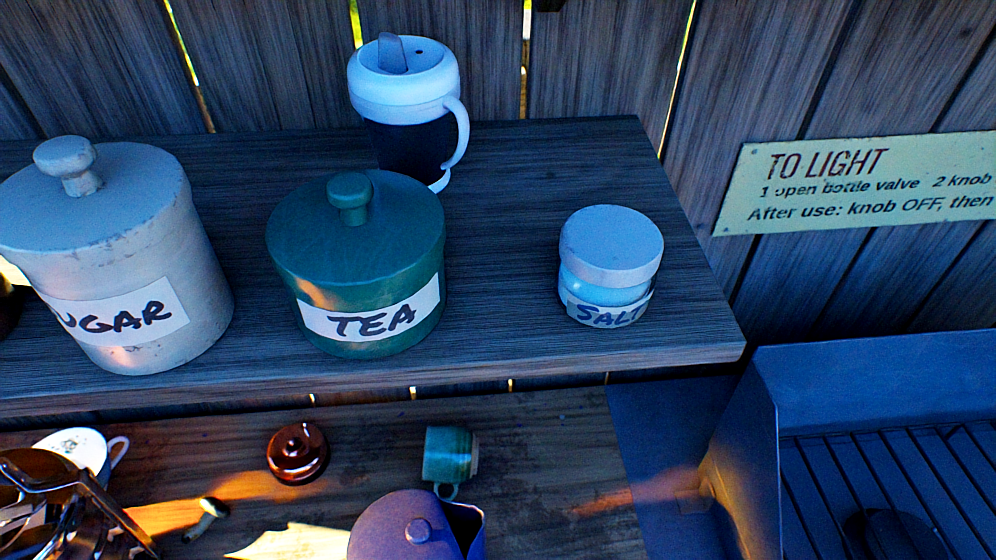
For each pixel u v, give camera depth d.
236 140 0.567
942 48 0.595
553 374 0.411
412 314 0.381
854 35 0.575
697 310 0.429
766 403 0.612
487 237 0.479
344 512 0.772
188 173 0.531
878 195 0.718
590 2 0.528
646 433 0.855
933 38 0.587
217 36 0.516
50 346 0.399
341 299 0.348
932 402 0.741
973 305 0.903
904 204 0.733
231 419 0.862
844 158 0.673
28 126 0.557
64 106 0.546
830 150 0.663
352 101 0.454
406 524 0.575
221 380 0.383
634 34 0.552
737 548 0.698
